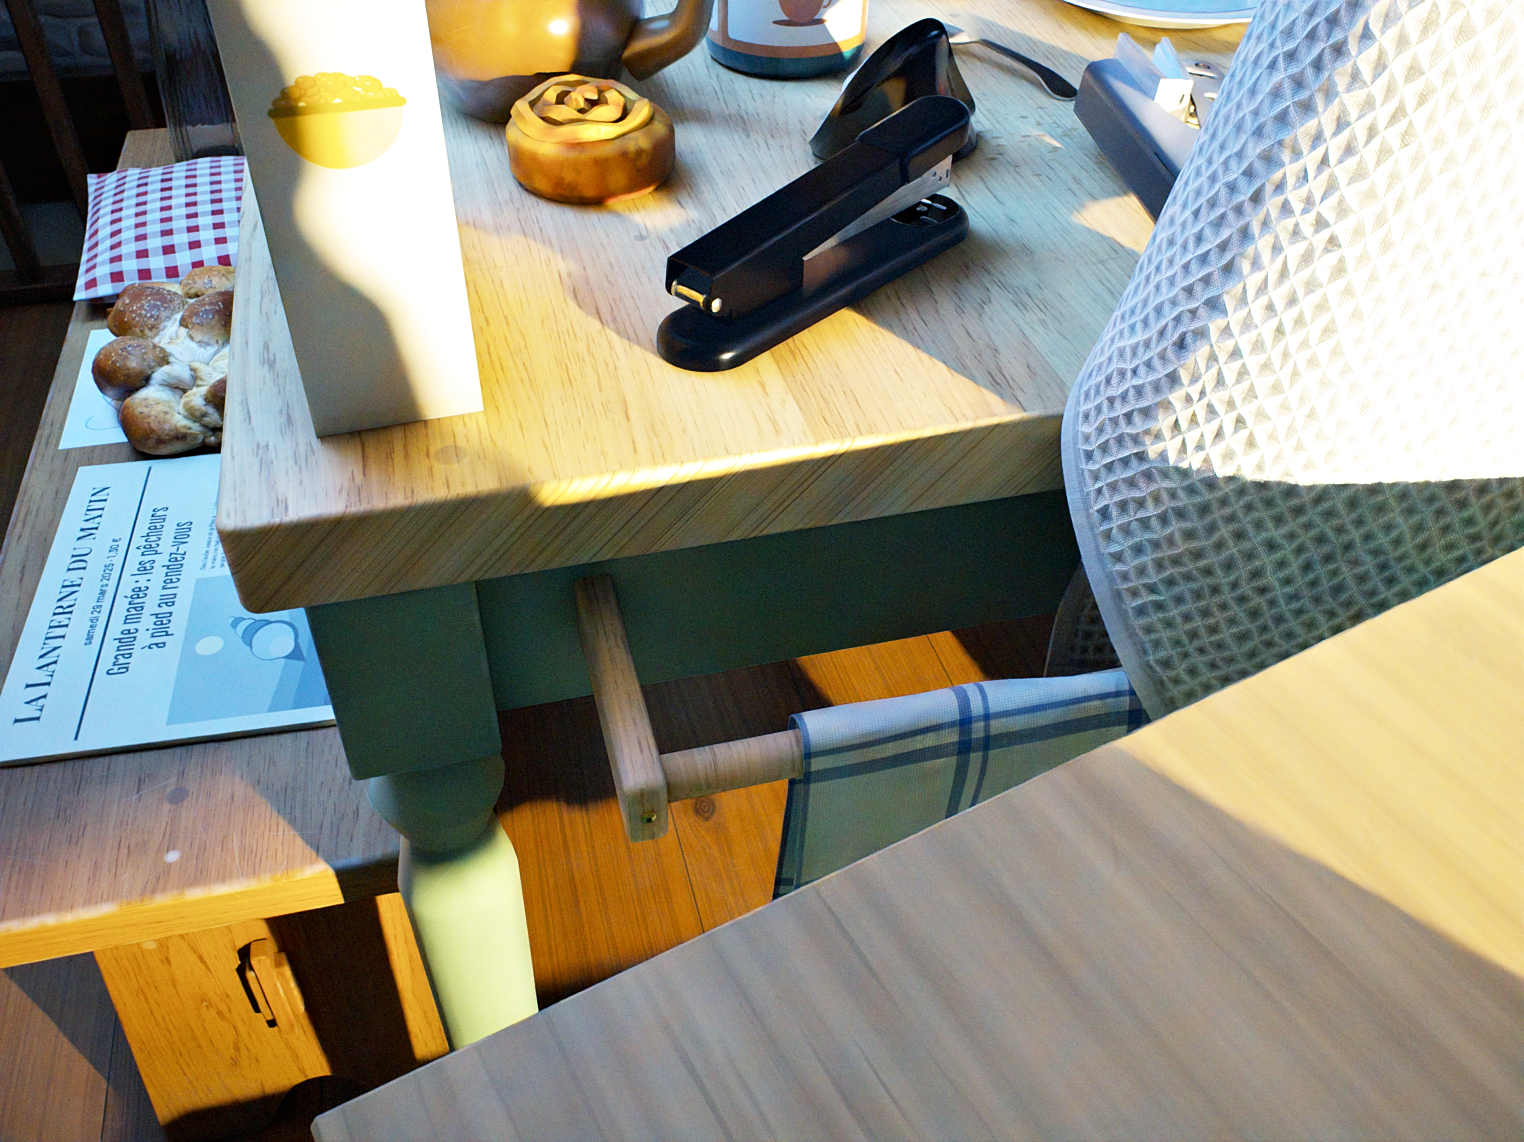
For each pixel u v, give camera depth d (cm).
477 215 62.0
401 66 40.6
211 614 83.5
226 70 39.1
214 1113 101.1
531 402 49.9
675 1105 25.5
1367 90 37.4
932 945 28.4
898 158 55.3
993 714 49.9
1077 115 68.0
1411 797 31.9
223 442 47.6
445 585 49.8
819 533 56.3
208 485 93.8
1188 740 33.2
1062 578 62.3
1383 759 32.8
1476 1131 25.5
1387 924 29.1
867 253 57.3
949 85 66.9
